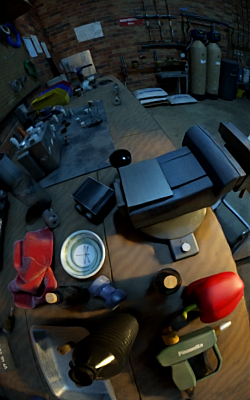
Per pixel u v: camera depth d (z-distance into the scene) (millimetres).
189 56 1732
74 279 255
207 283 156
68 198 367
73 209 345
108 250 276
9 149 593
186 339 138
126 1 816
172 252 237
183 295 201
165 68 1981
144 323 188
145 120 489
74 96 892
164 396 78
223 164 167
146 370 130
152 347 158
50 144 404
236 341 116
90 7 859
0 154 418
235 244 933
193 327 163
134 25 1241
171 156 240
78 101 788
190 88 2348
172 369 108
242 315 143
